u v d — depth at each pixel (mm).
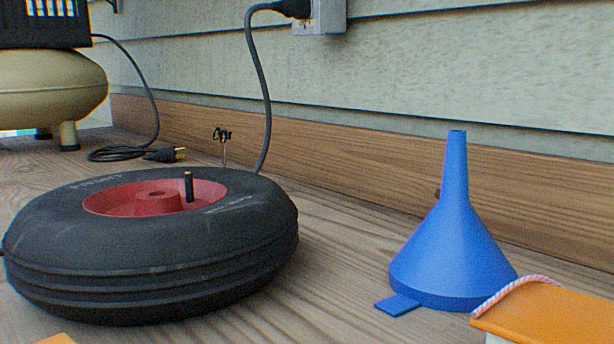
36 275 357
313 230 562
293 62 782
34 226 374
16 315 394
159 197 439
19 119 984
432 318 373
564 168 451
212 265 360
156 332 364
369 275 446
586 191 440
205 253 358
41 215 390
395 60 621
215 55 973
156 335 360
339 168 694
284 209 430
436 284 385
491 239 405
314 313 384
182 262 350
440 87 572
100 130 1361
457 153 395
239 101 938
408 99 609
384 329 360
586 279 428
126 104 1325
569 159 452
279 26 805
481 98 532
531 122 491
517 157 485
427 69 584
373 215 607
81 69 1039
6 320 387
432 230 403
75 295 348
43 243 359
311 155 738
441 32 567
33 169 907
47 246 356
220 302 376
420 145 576
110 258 344
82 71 1039
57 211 404
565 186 453
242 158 897
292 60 784
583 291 407
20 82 947
